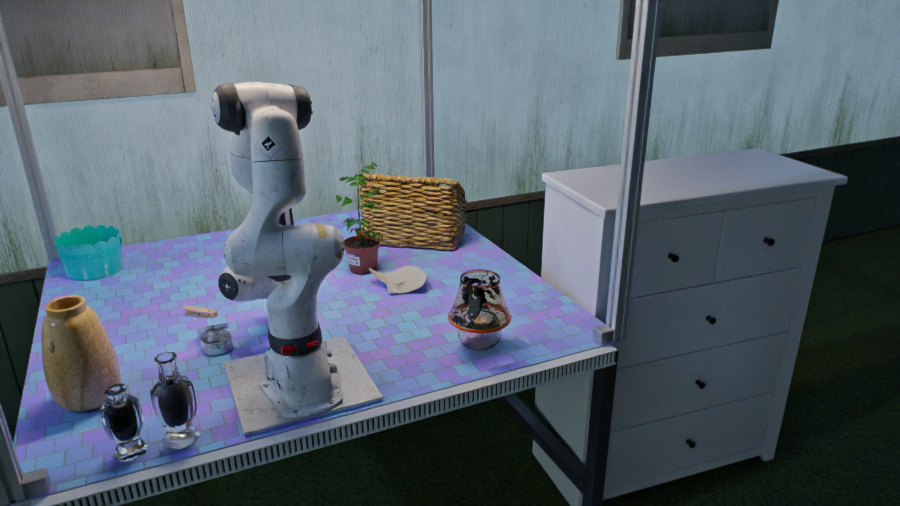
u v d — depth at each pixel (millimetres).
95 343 1500
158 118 2488
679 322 2055
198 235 2535
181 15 2363
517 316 1938
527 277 2176
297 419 1493
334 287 2121
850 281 3813
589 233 1897
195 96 2512
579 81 3155
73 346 1468
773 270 2107
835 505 2256
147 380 1657
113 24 2299
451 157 3029
